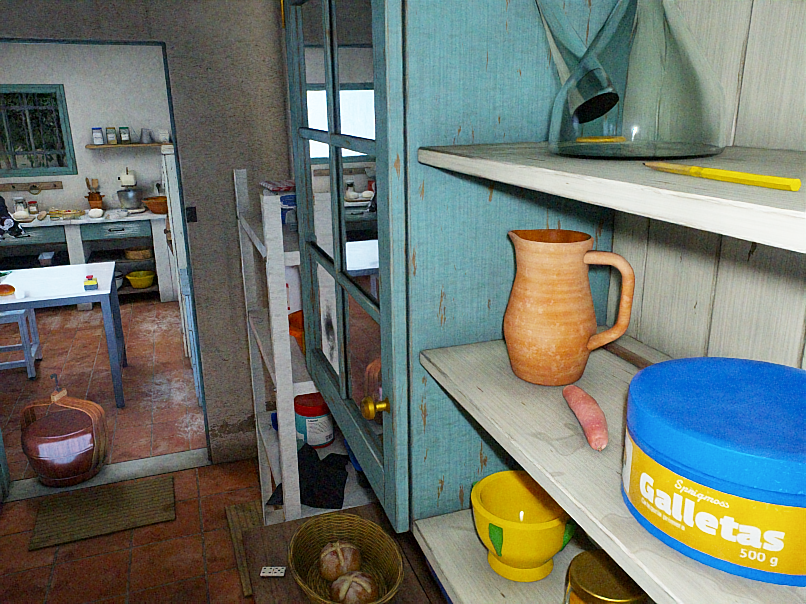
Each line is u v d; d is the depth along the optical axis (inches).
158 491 127.92
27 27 107.87
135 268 265.60
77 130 246.49
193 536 115.33
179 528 117.54
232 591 102.36
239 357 133.57
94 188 251.80
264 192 73.74
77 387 176.19
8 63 234.56
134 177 241.27
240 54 118.87
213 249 126.35
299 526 55.44
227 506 123.52
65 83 241.43
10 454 143.56
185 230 125.46
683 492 17.63
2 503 126.34
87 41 112.49
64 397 131.64
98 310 240.63
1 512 123.49
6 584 105.23
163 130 251.47
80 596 102.21
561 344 27.17
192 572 106.62
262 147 124.32
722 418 18.14
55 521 119.65
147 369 187.06
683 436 17.29
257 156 124.47
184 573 106.45
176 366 188.76
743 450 16.45
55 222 228.93
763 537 16.68
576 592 24.25
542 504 32.61
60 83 240.98
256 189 125.99
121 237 237.95
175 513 121.78
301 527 55.35
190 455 141.42
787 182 14.58
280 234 55.12
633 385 20.14
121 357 171.95
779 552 16.68
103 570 107.64
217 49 117.47
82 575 106.66
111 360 160.37
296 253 56.16
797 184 14.52
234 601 100.34
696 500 17.37
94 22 110.57
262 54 120.03
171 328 220.30
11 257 244.14
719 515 17.05
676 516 17.94
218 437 136.64
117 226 236.58
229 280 128.88
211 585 103.72
